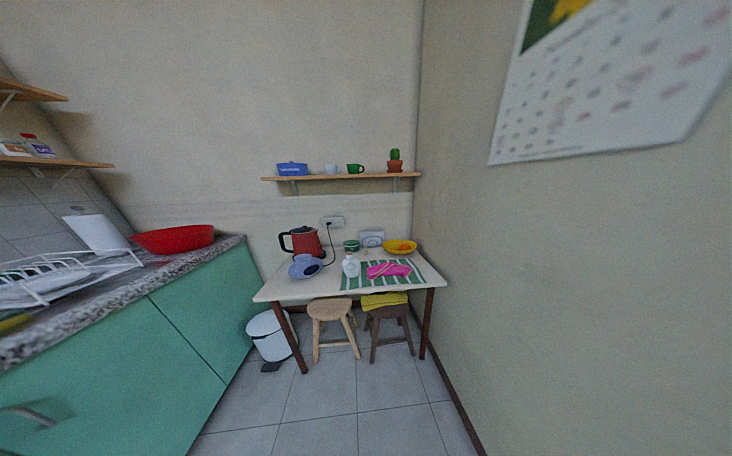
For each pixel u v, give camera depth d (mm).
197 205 982
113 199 928
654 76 204
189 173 907
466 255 605
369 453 680
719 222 179
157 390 573
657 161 211
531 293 386
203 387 730
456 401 793
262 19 691
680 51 187
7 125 669
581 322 302
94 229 740
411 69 805
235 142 866
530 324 396
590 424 305
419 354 1030
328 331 1247
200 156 878
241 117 824
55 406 387
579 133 275
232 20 685
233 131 845
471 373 651
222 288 884
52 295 476
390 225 1156
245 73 757
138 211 967
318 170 961
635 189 229
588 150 267
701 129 183
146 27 672
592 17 248
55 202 753
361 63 779
